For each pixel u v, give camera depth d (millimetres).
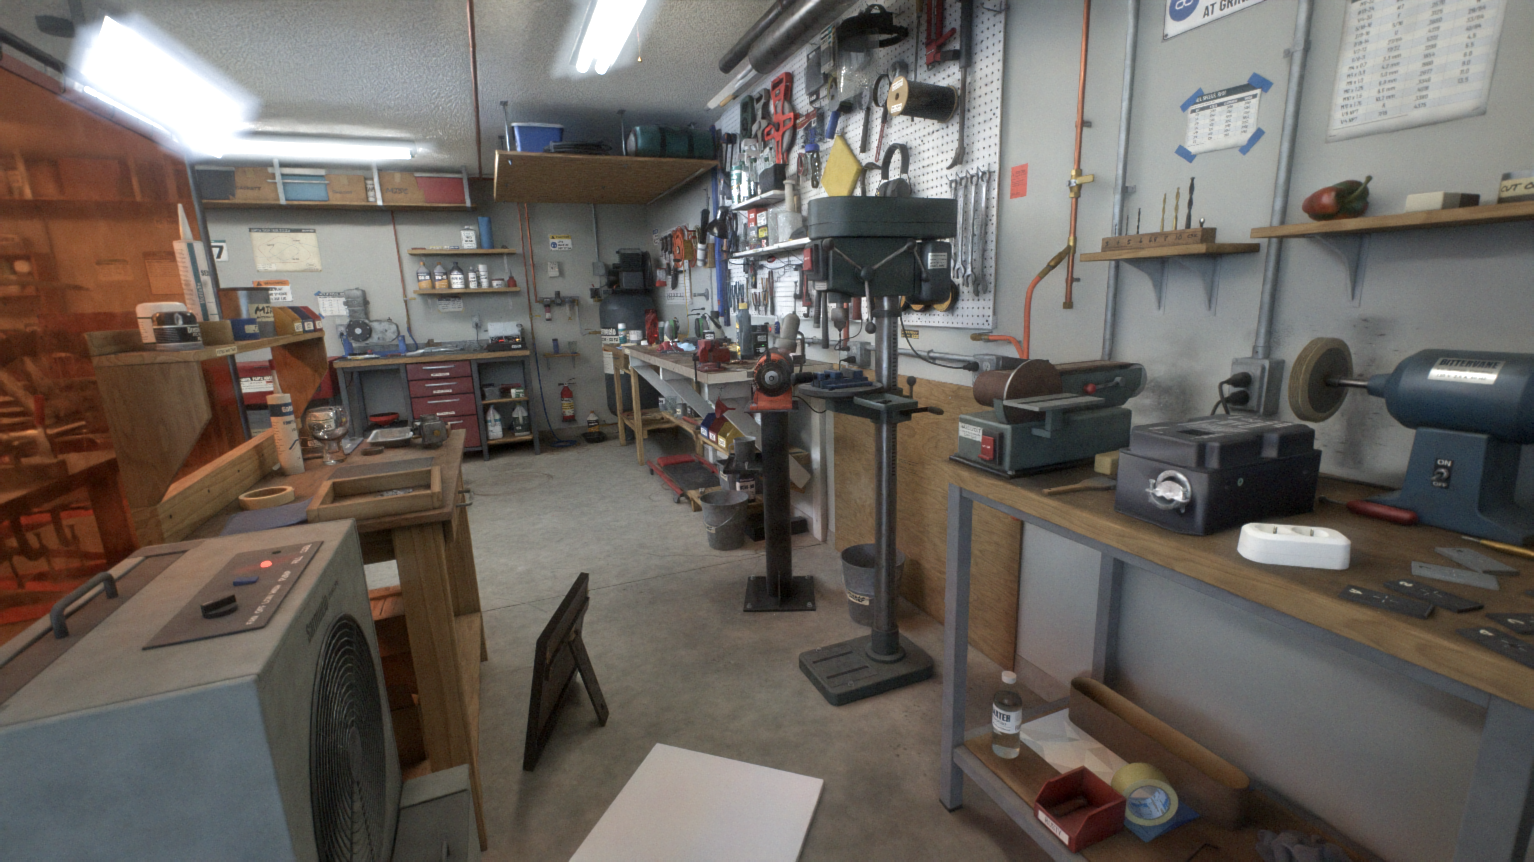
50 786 643
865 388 1905
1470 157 1039
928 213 1893
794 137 3128
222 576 955
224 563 1015
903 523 2657
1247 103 1324
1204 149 1411
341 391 4892
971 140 2031
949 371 2296
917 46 2163
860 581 2467
